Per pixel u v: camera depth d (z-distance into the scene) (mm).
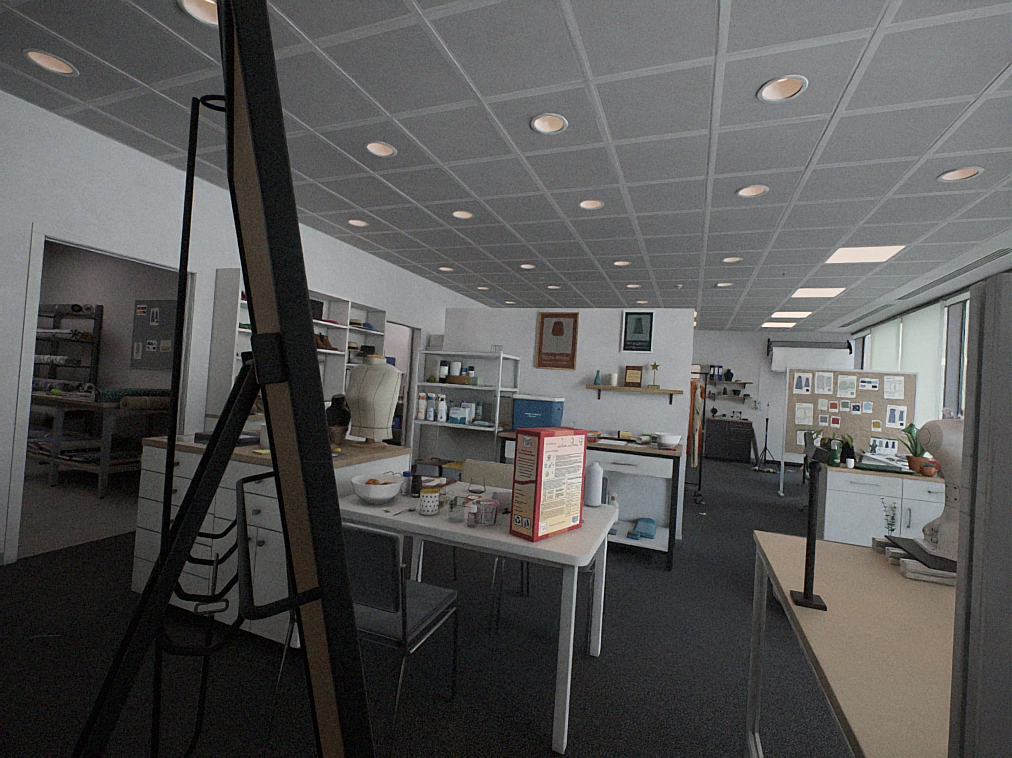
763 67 2123
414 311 6829
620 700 1968
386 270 6164
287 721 1726
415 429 7005
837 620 961
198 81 2510
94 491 4519
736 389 10217
